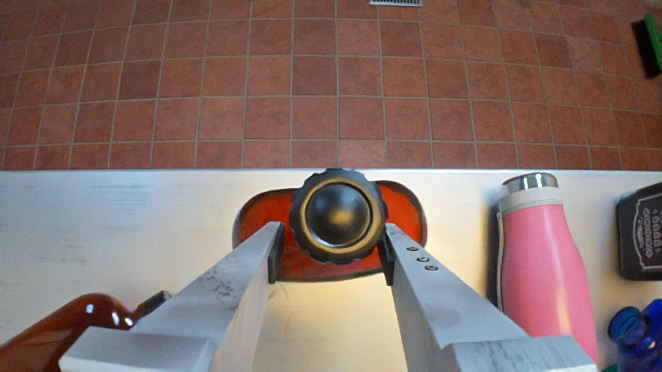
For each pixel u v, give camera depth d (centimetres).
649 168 130.9
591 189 34.9
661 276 27.7
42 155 126.1
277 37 136.9
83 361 5.5
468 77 135.7
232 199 33.9
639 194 31.2
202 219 33.5
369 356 31.5
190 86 132.3
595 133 132.9
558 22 142.4
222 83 132.9
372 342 31.8
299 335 31.8
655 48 131.2
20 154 126.1
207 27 137.4
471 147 130.2
